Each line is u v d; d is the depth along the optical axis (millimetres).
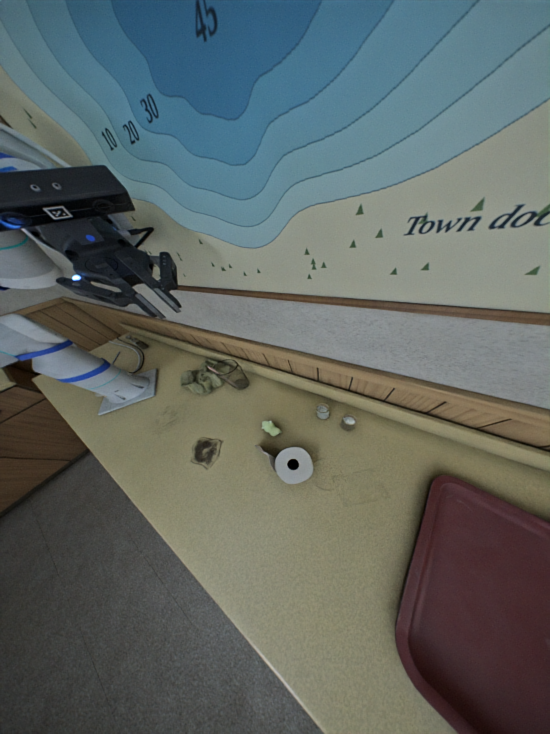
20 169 186
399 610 260
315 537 341
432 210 147
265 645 263
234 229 240
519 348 211
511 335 203
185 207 245
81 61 165
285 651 258
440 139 119
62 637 773
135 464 495
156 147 198
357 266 210
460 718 203
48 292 1231
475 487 349
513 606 258
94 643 751
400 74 107
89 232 185
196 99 153
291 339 417
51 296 1248
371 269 206
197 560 339
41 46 169
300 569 313
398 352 302
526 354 213
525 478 364
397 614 268
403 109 116
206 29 123
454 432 397
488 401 283
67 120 217
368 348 327
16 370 1185
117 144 214
